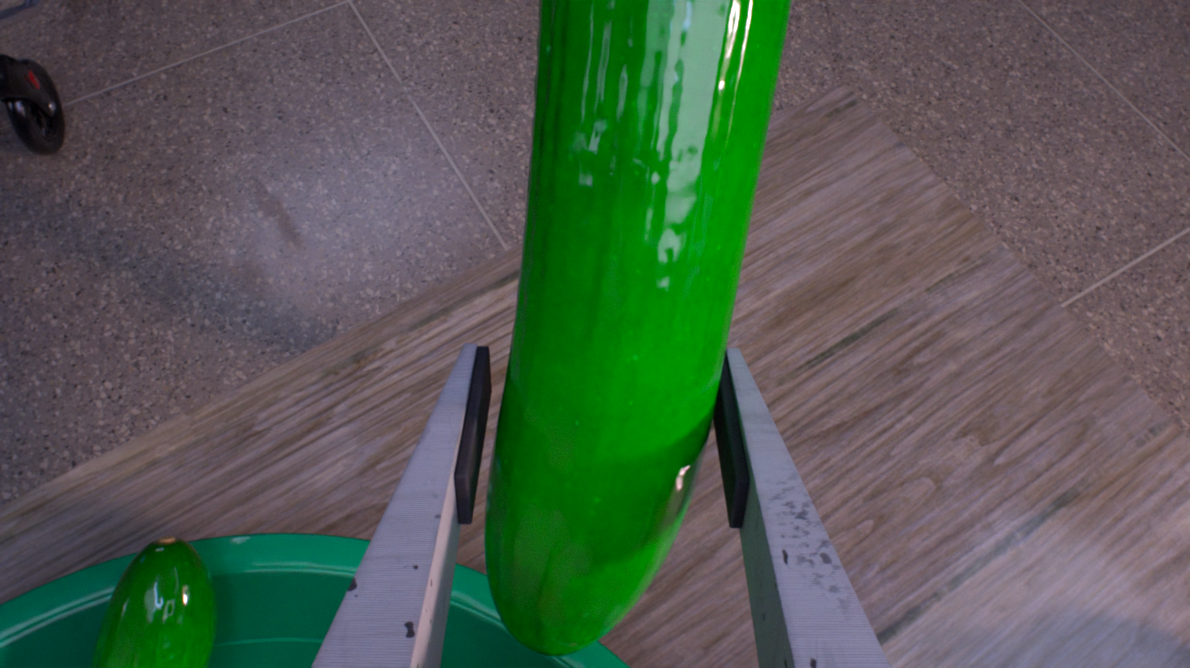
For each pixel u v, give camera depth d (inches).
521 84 61.65
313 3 64.39
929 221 19.79
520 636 6.06
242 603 13.01
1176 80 64.82
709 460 16.97
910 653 15.48
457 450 5.31
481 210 56.65
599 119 4.95
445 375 17.54
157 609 11.45
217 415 16.94
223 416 16.94
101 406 49.41
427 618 4.37
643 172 4.93
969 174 59.78
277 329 52.12
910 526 16.54
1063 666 15.48
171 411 49.47
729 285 5.39
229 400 17.09
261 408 17.05
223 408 17.01
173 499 16.15
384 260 54.61
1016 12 67.29
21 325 51.49
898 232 19.61
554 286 5.26
